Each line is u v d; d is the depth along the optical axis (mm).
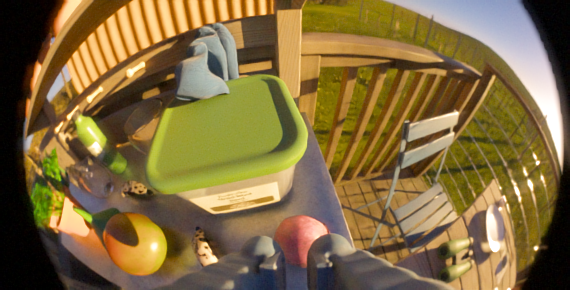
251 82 232
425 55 376
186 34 219
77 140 240
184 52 244
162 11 782
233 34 249
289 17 234
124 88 263
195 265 191
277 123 177
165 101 308
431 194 603
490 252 184
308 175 303
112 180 267
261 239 96
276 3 210
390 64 422
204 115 188
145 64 226
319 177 300
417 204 581
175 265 184
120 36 663
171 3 785
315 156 329
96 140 194
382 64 420
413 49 391
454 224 299
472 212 305
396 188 1147
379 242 902
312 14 6795
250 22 239
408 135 430
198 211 252
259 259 82
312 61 374
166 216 238
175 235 218
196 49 175
